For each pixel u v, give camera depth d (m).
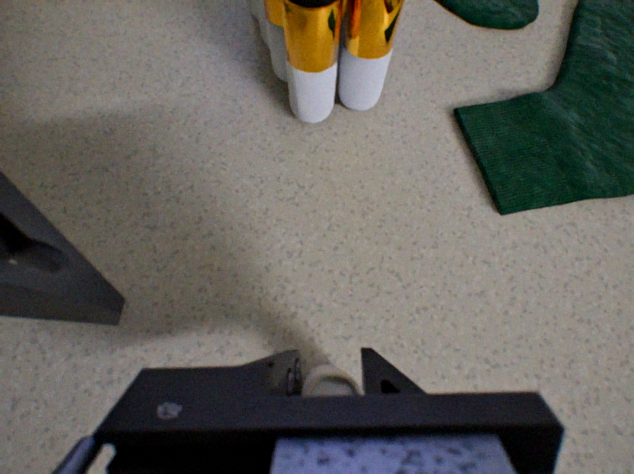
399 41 0.248
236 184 0.195
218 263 0.177
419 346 0.165
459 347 0.165
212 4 0.255
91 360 0.156
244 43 0.240
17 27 0.237
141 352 0.158
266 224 0.186
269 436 0.060
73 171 0.194
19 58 0.226
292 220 0.188
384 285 0.176
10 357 0.155
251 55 0.236
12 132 0.203
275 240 0.183
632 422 0.155
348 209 0.192
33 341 0.158
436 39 0.250
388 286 0.176
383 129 0.215
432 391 0.157
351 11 0.157
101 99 0.215
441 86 0.232
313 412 0.062
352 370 0.159
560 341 0.168
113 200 0.188
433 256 0.183
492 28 0.258
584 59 0.236
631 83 0.231
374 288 0.175
